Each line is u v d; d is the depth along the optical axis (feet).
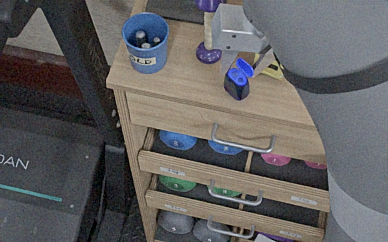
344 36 0.997
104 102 4.425
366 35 0.991
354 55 1.012
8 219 5.318
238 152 4.199
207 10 2.928
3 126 5.552
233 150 4.158
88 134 5.535
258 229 4.699
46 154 5.450
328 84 1.063
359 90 1.048
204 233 5.333
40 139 5.495
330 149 1.234
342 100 1.078
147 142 4.221
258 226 4.645
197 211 4.685
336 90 1.063
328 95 1.089
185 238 5.584
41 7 3.228
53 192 5.343
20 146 5.485
